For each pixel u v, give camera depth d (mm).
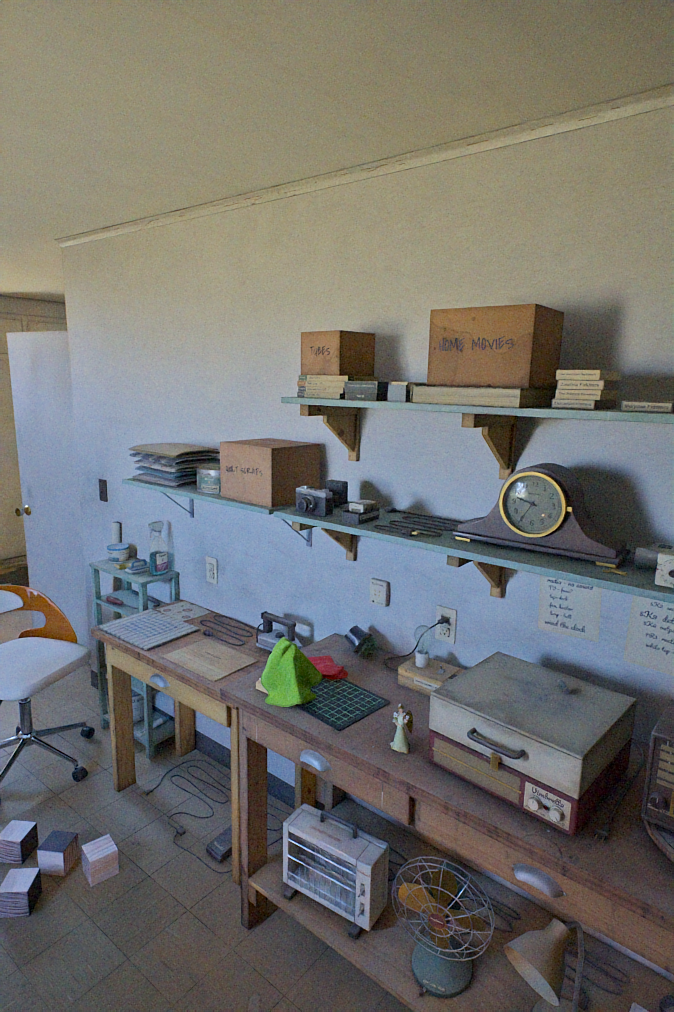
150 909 2125
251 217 2282
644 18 1144
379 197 1928
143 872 2280
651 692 1632
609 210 1527
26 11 1162
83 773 2769
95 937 2021
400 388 1643
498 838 1332
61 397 3571
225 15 1154
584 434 1641
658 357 1505
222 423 2556
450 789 1444
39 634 3016
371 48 1254
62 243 3100
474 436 1843
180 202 2382
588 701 1464
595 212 1547
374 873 1783
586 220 1562
